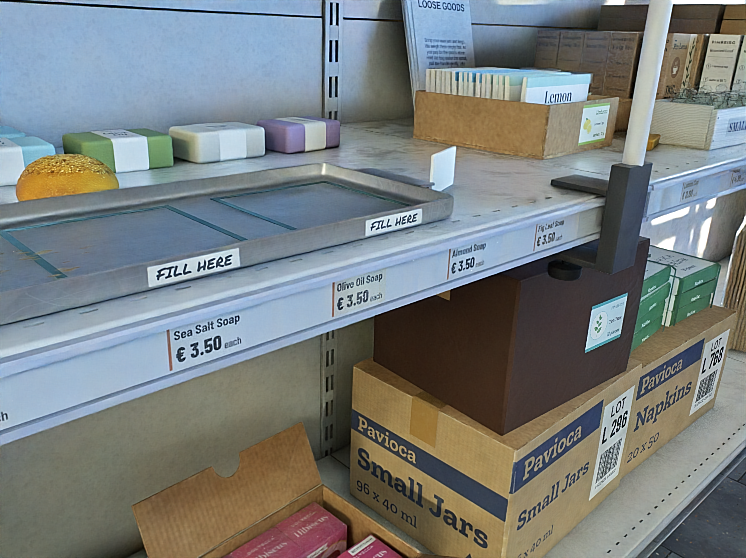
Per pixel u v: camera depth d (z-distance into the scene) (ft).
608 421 3.384
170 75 2.692
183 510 2.548
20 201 1.498
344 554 2.639
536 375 2.843
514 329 2.644
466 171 2.293
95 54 2.478
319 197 1.820
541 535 3.160
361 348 3.947
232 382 3.348
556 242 1.897
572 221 1.925
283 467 2.866
